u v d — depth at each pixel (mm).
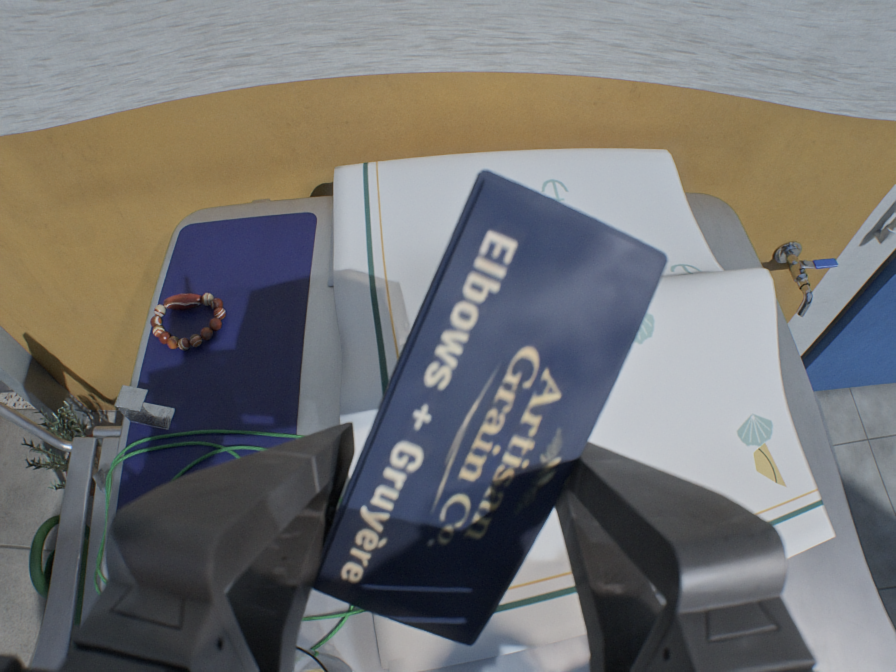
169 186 674
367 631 370
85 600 611
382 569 117
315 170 680
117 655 57
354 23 505
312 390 478
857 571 376
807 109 580
